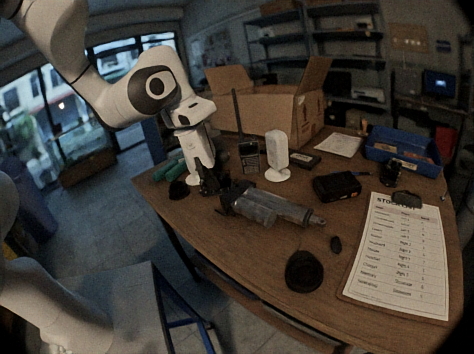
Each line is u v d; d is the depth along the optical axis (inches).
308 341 17.10
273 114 24.85
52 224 58.39
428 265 6.18
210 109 14.26
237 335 25.63
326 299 8.01
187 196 20.58
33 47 59.71
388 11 43.28
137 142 148.65
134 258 46.84
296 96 22.70
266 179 20.90
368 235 10.83
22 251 39.91
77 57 8.84
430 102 40.39
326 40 75.95
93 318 8.40
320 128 31.25
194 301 34.06
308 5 59.63
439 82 37.83
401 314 4.78
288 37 79.21
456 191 33.82
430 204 10.24
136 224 61.14
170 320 29.50
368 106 76.50
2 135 62.38
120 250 49.86
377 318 5.49
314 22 74.57
